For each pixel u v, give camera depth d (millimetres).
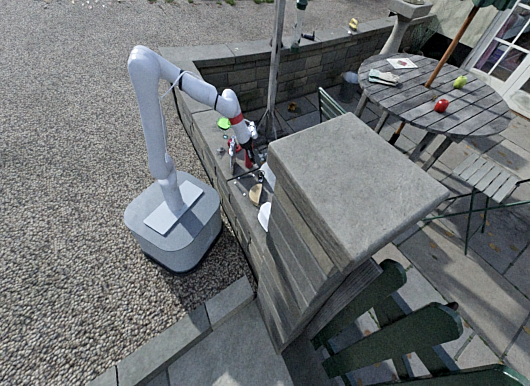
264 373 1270
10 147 1827
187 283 1391
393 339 715
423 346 627
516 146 2943
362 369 1352
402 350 698
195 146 2100
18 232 1470
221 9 4303
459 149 2791
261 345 1339
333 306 935
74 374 1124
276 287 955
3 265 1357
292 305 838
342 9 5307
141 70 757
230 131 1580
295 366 1309
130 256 1452
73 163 1817
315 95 3225
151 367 1149
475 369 535
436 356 627
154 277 1393
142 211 1300
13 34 2712
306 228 570
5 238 1442
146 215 1288
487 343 1547
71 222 1542
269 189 1309
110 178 1779
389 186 530
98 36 2993
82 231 1514
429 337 601
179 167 1941
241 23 4087
